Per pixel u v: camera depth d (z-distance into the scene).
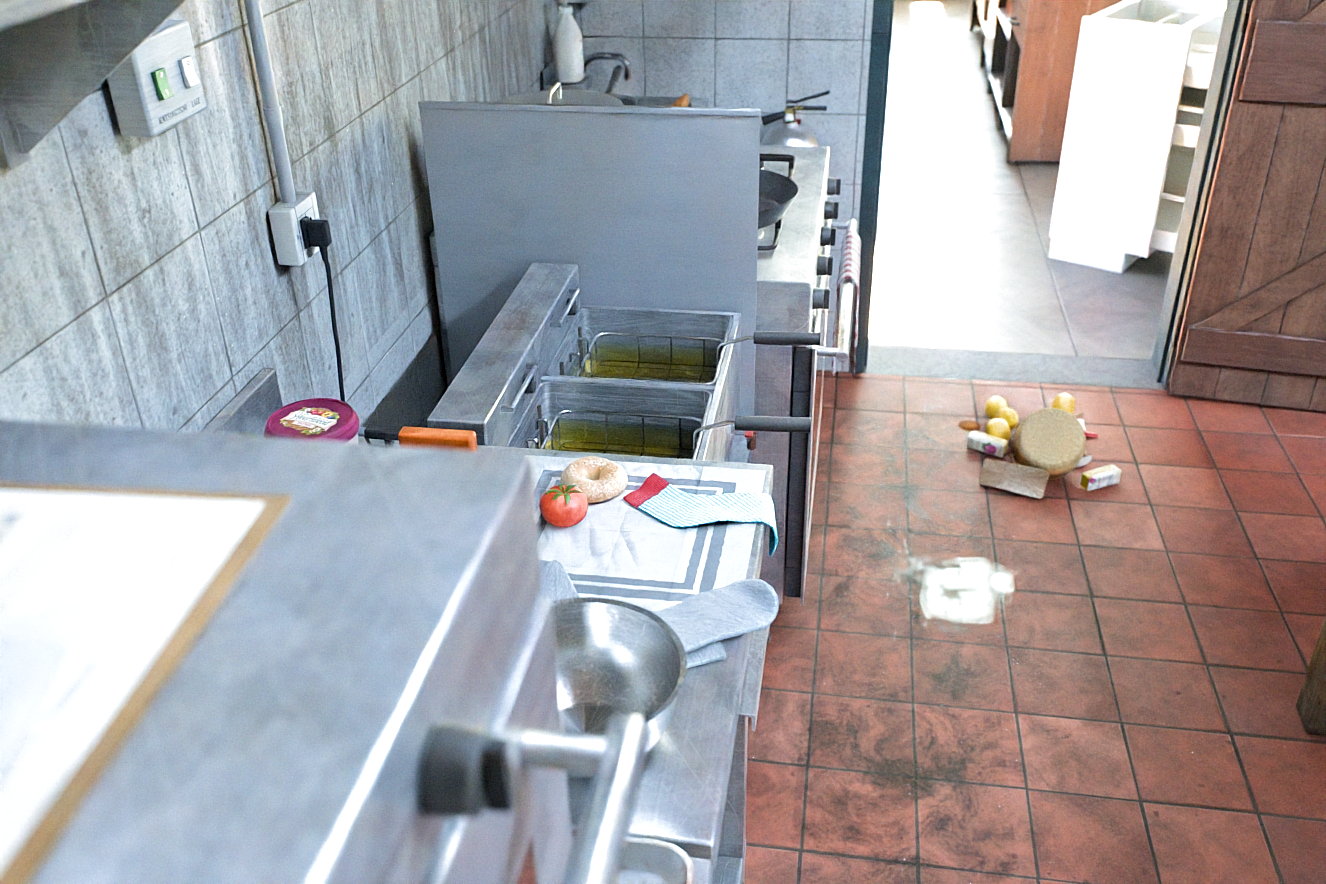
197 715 0.430
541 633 0.608
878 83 3.269
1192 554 2.861
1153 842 2.121
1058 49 5.208
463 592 0.491
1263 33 2.985
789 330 2.185
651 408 1.896
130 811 0.391
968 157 5.607
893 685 2.486
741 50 3.285
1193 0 4.367
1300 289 3.261
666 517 1.443
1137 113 4.092
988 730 2.368
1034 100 5.332
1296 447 3.276
